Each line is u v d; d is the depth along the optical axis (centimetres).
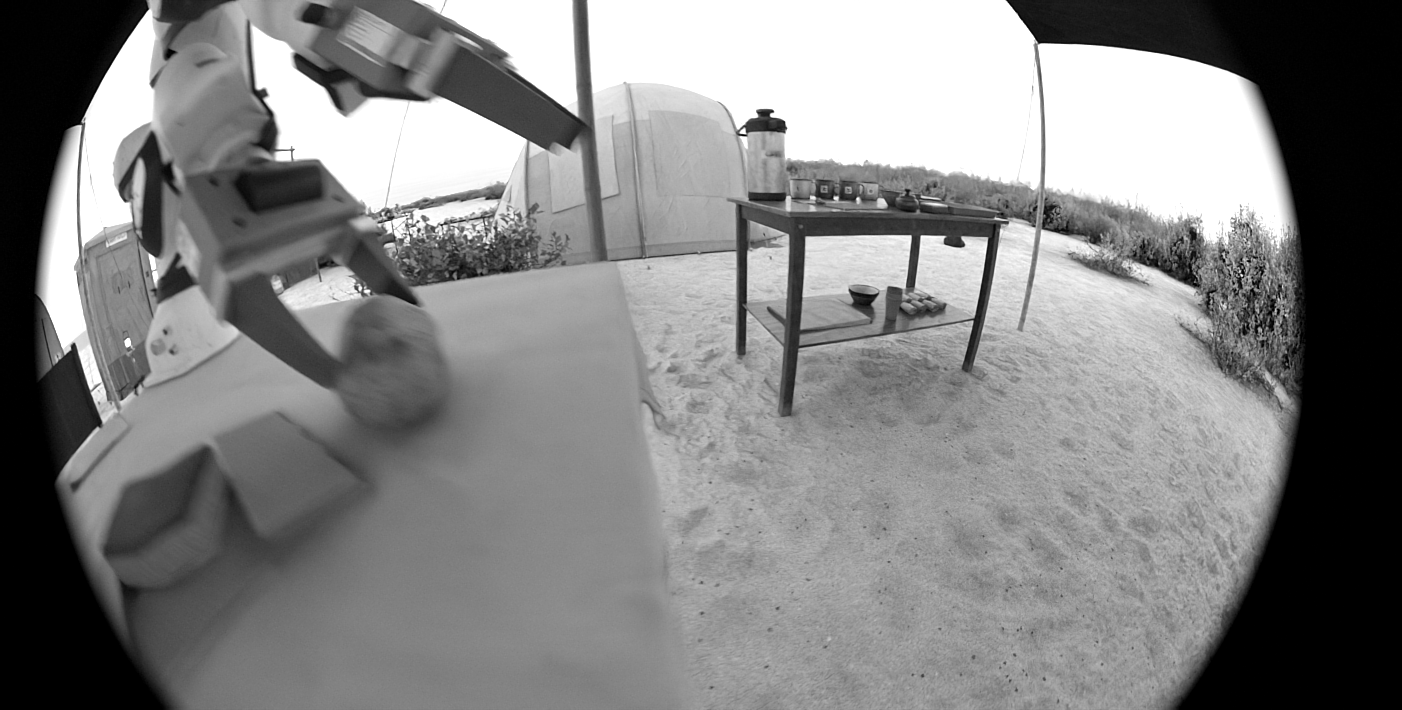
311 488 11.7
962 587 60.0
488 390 21.9
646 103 361.2
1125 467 66.9
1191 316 159.9
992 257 124.9
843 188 151.8
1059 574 49.9
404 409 16.6
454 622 8.5
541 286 42.5
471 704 6.0
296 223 15.1
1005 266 329.7
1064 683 23.8
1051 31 101.7
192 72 7.0
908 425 120.2
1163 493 46.3
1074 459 82.1
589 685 7.2
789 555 80.7
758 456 115.8
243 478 10.3
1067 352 148.4
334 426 17.6
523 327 31.2
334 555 9.7
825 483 101.6
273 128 14.4
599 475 15.2
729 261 352.7
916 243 173.5
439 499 13.6
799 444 119.1
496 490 14.2
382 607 8.4
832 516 90.0
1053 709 19.9
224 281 9.7
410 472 14.8
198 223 8.8
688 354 184.0
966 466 96.1
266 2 8.6
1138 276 317.2
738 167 371.5
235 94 9.3
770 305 165.4
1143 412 84.9
